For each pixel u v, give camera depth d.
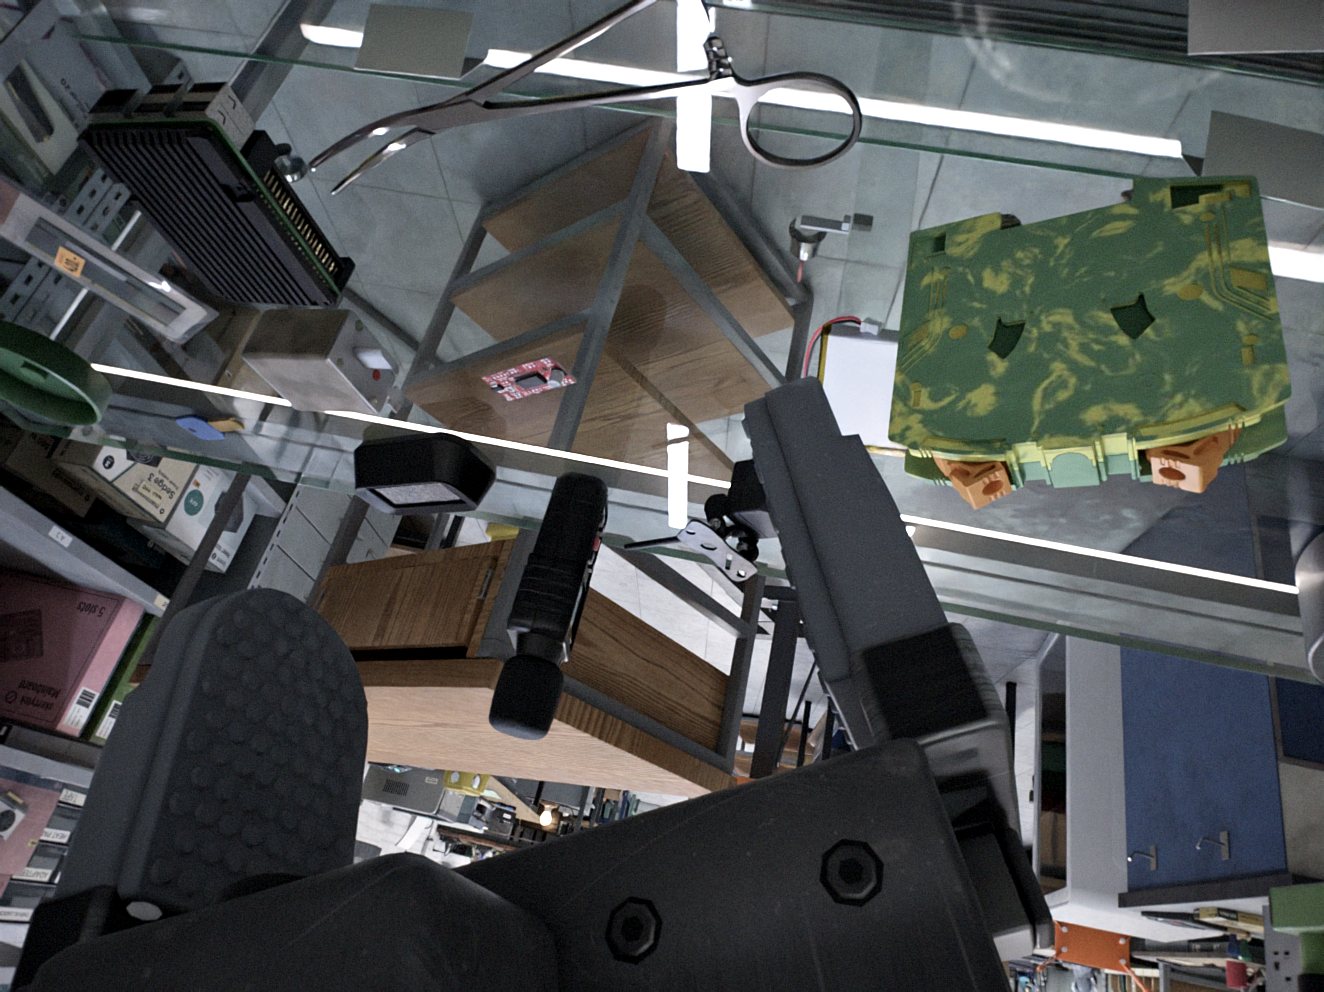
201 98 0.277
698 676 1.242
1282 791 1.448
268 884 0.057
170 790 0.103
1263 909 1.446
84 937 0.090
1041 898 0.081
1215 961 3.747
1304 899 0.449
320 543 2.345
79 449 1.538
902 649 0.077
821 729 3.834
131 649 1.700
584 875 0.069
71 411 0.530
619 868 0.068
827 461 0.096
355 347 0.384
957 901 0.058
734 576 0.443
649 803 8.980
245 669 0.122
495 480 0.489
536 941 0.061
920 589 0.082
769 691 2.573
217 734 0.113
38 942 0.091
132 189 0.301
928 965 0.056
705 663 1.259
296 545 2.224
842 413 0.358
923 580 0.082
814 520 0.091
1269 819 1.455
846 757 0.067
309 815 0.125
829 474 0.094
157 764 0.105
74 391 0.519
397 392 0.417
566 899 0.068
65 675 1.572
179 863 0.101
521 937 0.059
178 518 1.788
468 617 0.966
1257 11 0.166
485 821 4.551
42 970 0.055
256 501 2.023
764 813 0.067
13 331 0.462
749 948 0.061
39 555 1.506
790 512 0.094
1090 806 2.267
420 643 1.001
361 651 1.236
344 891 0.051
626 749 1.045
